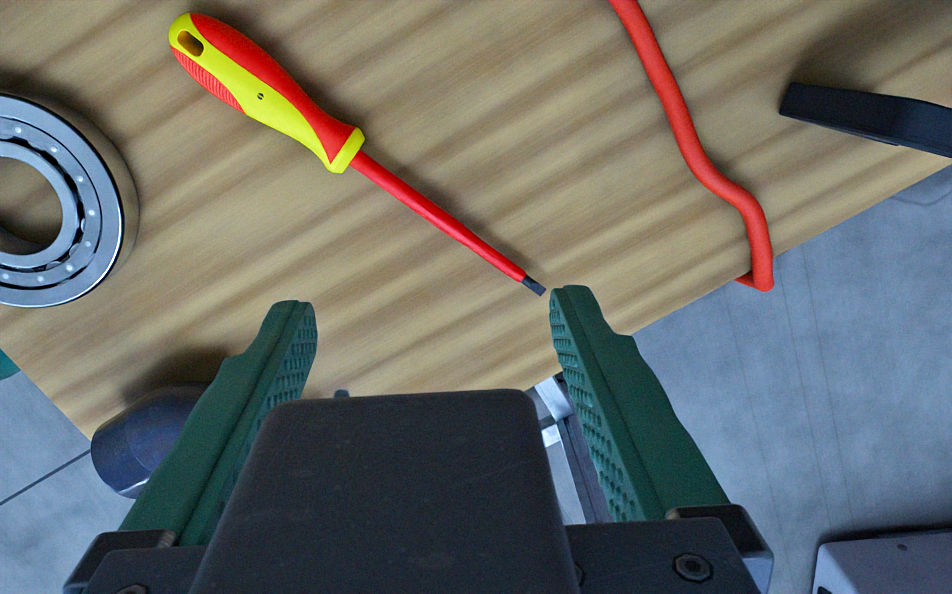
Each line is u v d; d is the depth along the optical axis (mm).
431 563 53
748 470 1400
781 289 1248
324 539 56
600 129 345
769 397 1335
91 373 389
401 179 351
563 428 1154
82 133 320
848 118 284
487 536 56
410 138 344
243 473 66
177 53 305
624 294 379
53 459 1343
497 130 343
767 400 1338
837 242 1217
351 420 73
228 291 372
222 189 351
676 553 82
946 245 1225
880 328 1284
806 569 1506
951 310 1274
